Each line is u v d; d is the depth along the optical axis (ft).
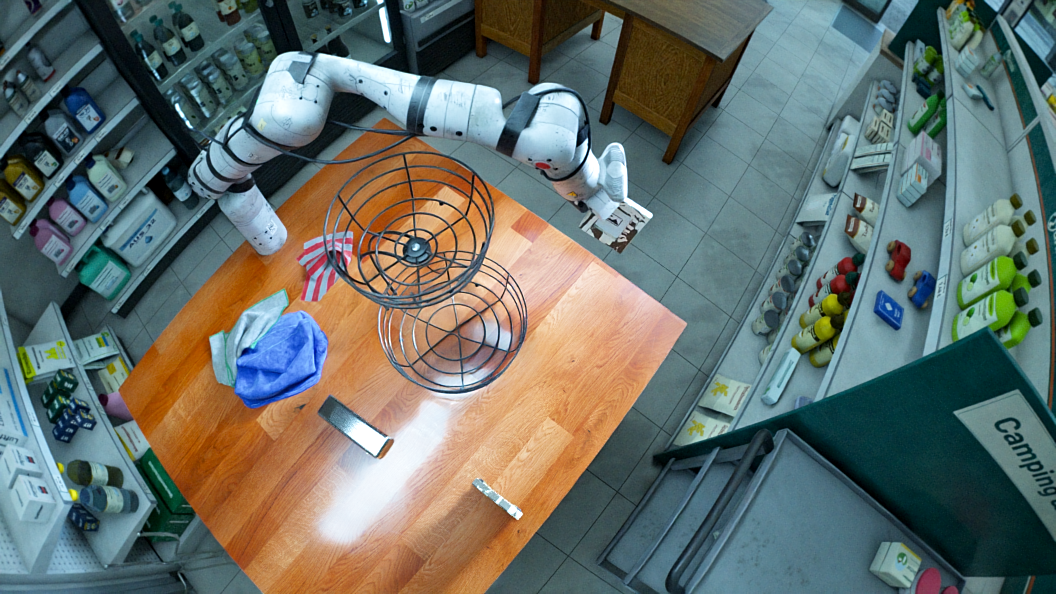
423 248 2.094
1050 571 1.330
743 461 2.493
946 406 1.577
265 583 2.370
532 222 3.462
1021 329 1.516
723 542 2.418
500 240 3.390
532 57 7.253
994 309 1.633
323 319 3.091
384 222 3.407
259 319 2.932
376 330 3.083
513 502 2.709
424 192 3.525
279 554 2.460
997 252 1.827
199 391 2.821
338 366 2.972
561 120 1.628
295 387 2.880
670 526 3.436
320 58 1.487
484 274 3.280
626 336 3.157
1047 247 1.924
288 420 2.807
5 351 2.633
